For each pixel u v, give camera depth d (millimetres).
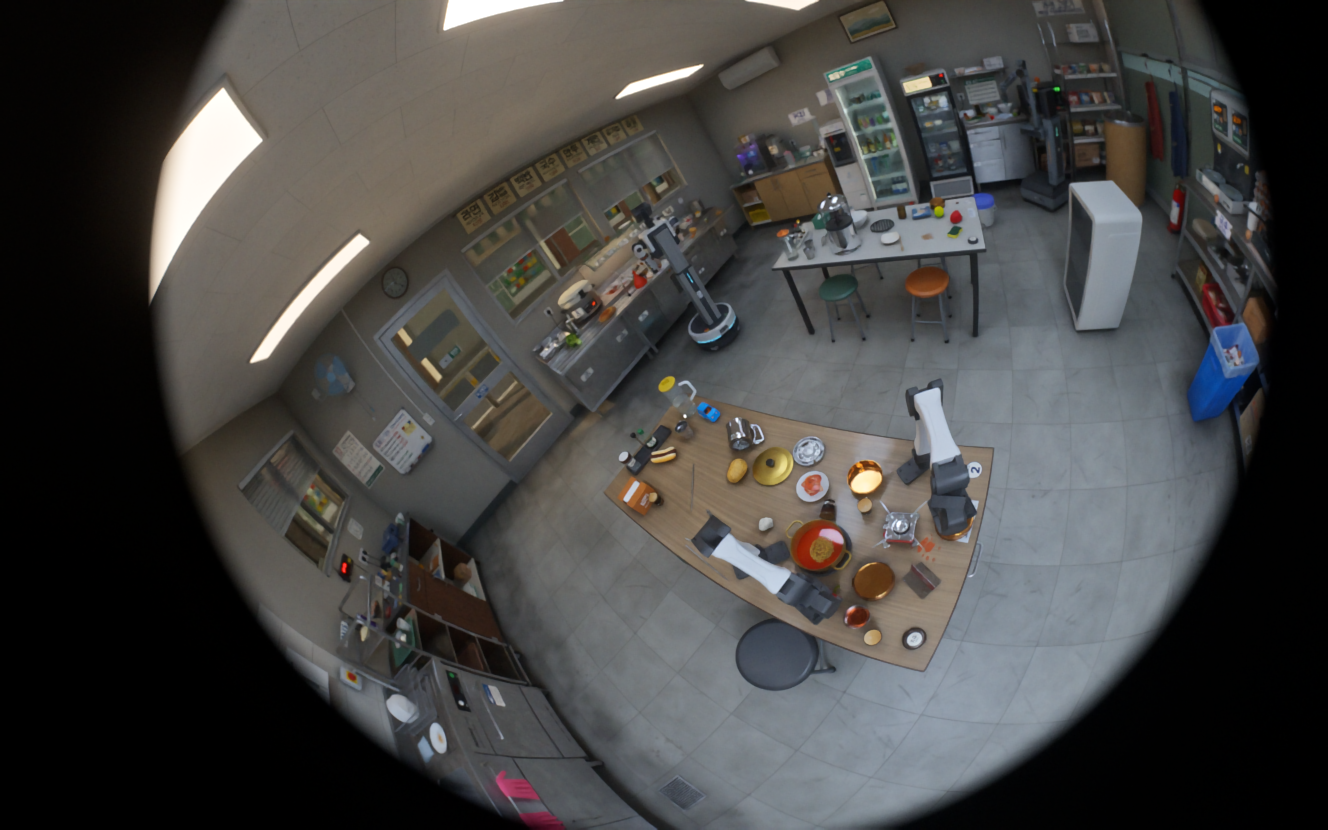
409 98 747
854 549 720
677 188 4945
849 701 492
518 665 841
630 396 3347
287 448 727
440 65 739
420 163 1285
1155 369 560
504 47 956
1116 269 837
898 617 466
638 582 1491
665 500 1214
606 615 1303
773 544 854
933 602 448
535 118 2104
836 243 2133
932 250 1667
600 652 1049
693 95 5030
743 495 1087
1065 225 1829
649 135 4478
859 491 880
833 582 658
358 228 1150
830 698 543
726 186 5679
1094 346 1047
